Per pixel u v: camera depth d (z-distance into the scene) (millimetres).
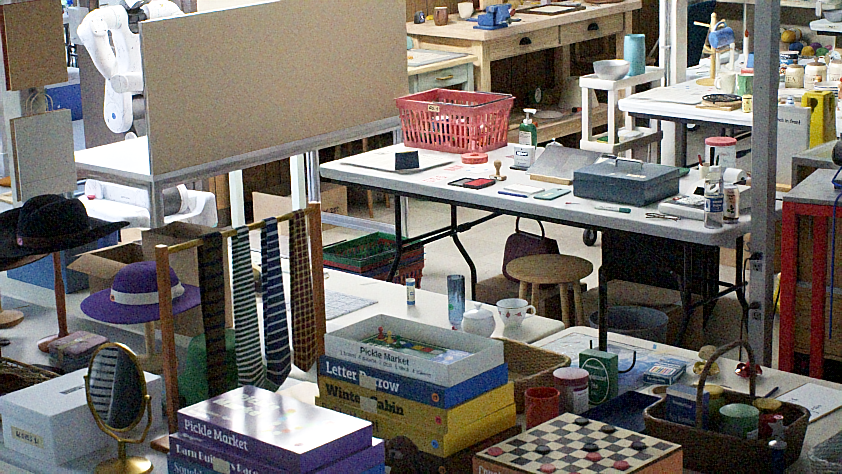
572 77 10352
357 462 3351
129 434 3886
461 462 3580
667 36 8206
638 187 5826
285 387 4184
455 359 3638
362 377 3694
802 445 3633
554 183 6211
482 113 6682
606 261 6759
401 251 6719
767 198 5494
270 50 6848
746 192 5742
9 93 5409
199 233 4671
